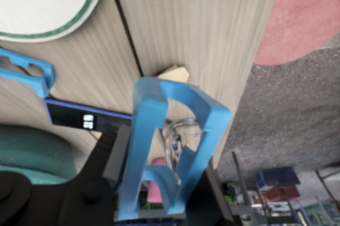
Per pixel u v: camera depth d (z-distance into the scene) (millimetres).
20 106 263
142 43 180
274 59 527
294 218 2973
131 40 190
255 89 1294
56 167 287
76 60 196
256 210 5679
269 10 155
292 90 1312
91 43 179
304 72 1162
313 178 3677
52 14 142
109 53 190
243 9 154
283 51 505
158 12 155
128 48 185
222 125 61
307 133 1910
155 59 197
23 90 234
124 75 217
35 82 175
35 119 294
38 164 264
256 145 2150
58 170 287
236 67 209
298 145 2188
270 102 1432
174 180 98
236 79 226
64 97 249
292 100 1416
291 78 1208
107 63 201
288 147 2228
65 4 136
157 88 60
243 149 2254
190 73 215
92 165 56
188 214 81
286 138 2012
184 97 76
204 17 159
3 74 166
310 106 1490
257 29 170
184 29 168
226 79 225
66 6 137
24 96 244
